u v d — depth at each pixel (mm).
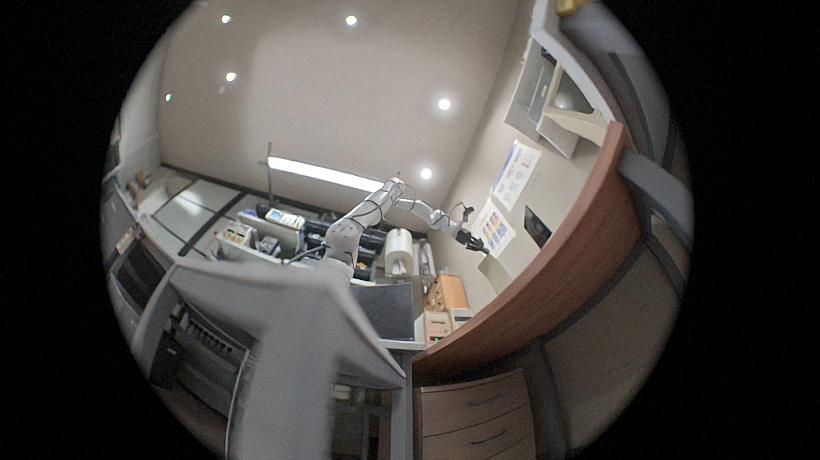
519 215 900
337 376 340
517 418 232
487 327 304
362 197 2135
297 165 1447
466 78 1351
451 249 1648
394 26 1057
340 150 1810
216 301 77
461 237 808
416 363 489
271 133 1638
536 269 208
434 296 1278
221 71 1004
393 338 762
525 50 550
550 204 682
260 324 70
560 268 202
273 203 1834
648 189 52
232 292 86
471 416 266
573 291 263
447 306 1070
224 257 1041
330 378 66
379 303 948
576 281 237
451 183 2018
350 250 442
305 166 1467
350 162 1890
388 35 1120
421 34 1106
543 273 205
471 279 1207
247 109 1418
